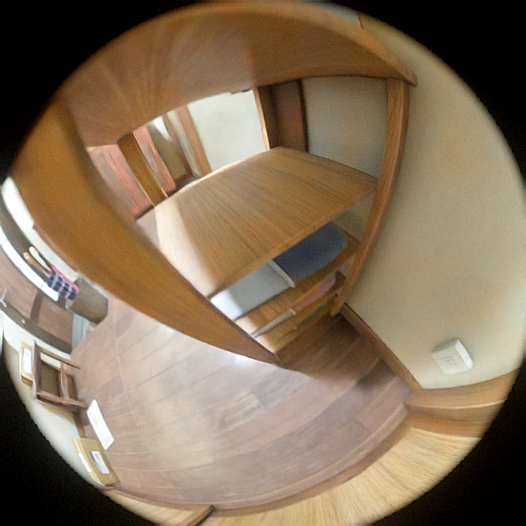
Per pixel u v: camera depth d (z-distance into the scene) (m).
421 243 0.174
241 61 0.050
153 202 0.236
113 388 0.454
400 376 0.343
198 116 0.838
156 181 0.217
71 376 0.452
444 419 0.101
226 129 1.029
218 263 0.133
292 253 0.230
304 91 0.164
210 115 0.877
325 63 0.056
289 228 0.141
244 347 0.192
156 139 1.120
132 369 0.514
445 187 0.098
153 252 0.061
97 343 0.612
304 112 0.200
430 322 0.204
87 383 0.453
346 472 0.185
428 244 0.162
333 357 0.450
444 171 0.088
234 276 0.124
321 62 0.055
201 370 0.495
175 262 0.145
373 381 0.371
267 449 0.310
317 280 0.251
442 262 0.149
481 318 0.087
